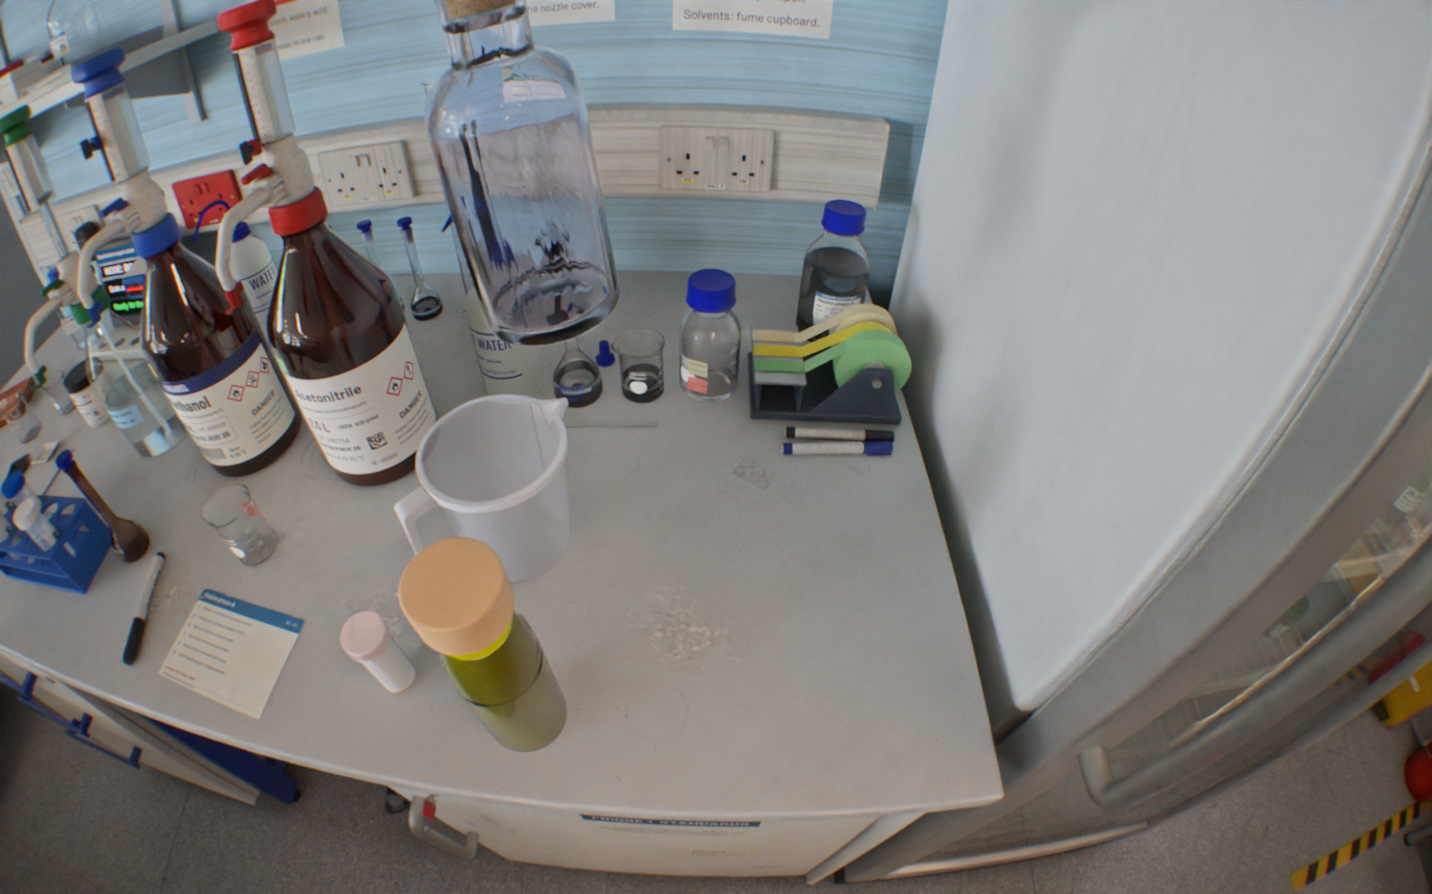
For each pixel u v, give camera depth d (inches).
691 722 17.65
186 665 16.83
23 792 33.20
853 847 29.75
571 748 16.83
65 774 36.68
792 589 21.19
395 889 38.39
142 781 39.25
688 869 36.50
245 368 21.33
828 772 16.58
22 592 17.20
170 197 28.43
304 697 16.90
